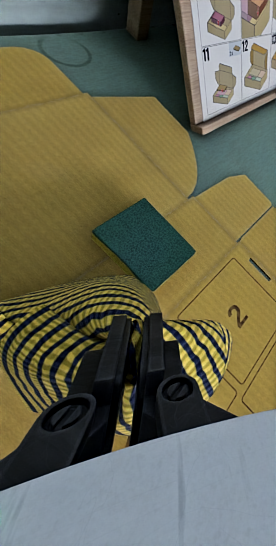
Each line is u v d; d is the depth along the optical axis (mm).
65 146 289
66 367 122
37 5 336
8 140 266
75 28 385
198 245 314
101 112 328
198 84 350
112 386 82
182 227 314
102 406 81
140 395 87
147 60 407
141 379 86
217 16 333
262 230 370
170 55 437
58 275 237
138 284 204
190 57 323
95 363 97
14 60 304
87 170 289
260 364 290
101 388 81
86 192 279
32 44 326
